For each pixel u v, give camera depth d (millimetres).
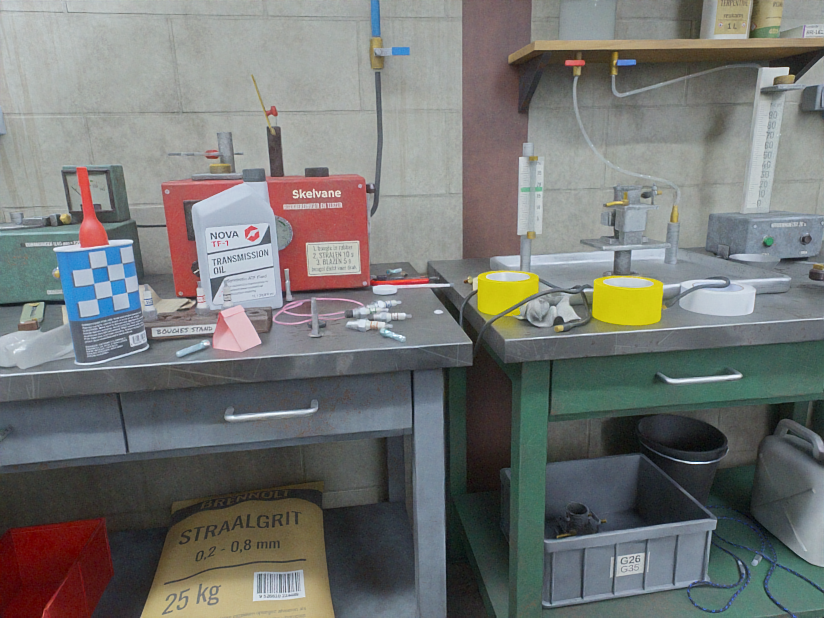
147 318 953
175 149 1419
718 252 1494
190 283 1171
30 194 1399
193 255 1158
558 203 1591
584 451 1803
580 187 1589
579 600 1245
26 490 1579
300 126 1446
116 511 1631
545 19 1466
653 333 917
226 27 1369
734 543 1439
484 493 1669
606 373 963
